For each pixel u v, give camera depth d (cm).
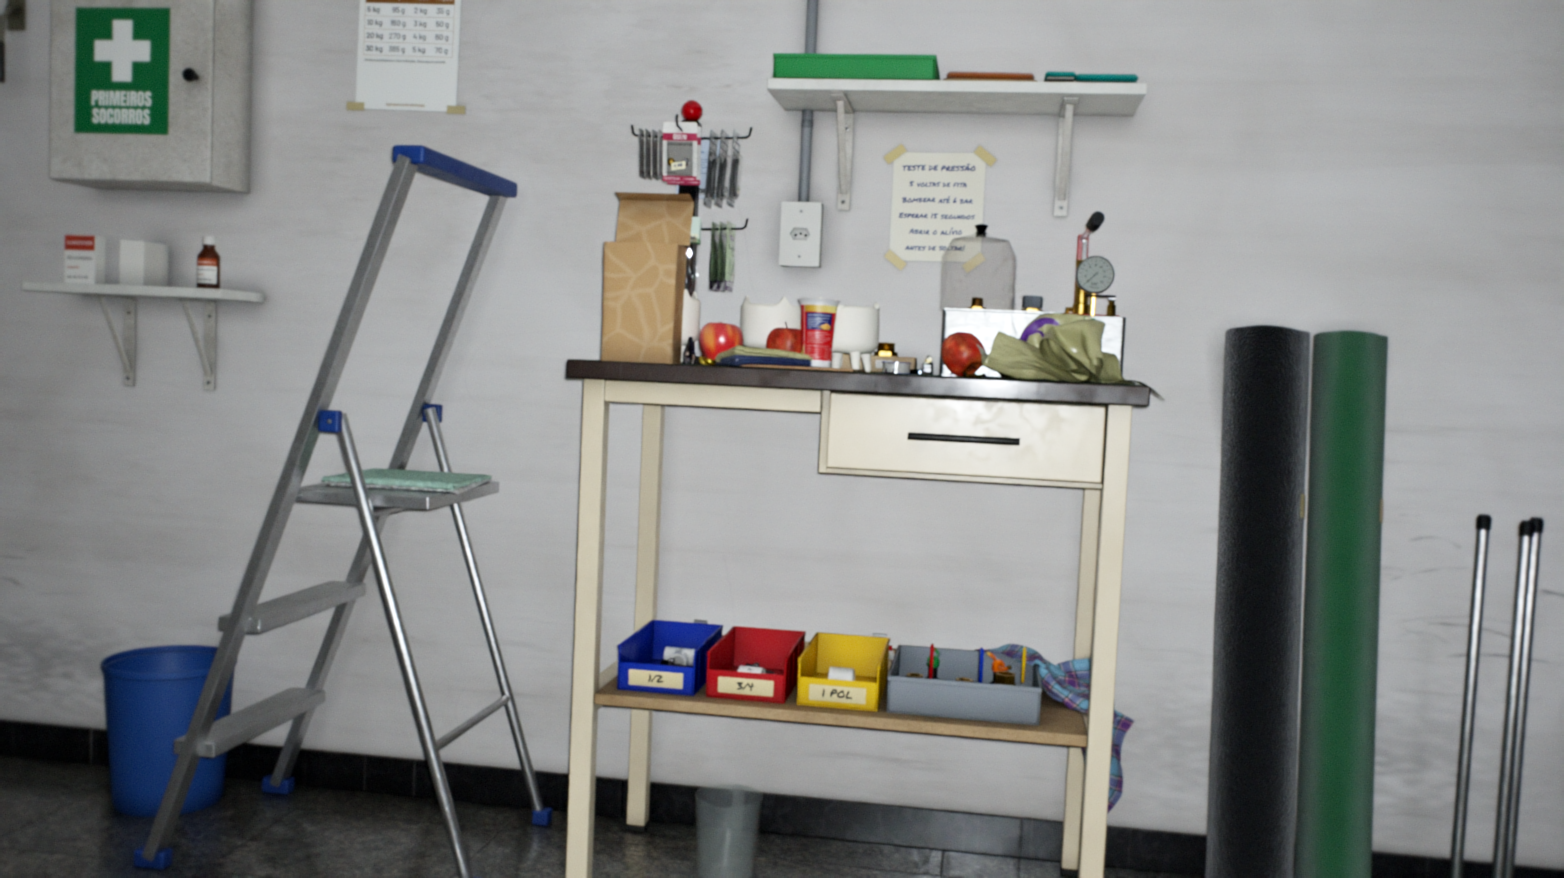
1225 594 222.3
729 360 206.9
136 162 252.2
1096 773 200.3
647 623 233.5
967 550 246.1
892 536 248.1
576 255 254.5
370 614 265.1
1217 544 239.1
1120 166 238.1
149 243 258.5
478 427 259.5
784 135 247.1
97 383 271.6
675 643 236.2
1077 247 233.6
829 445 204.1
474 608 261.6
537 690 260.6
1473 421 231.3
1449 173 229.7
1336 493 221.0
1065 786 240.9
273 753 268.7
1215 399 237.8
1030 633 245.1
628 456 255.1
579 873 213.9
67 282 263.5
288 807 255.3
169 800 220.9
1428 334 231.6
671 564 255.0
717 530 253.2
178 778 220.4
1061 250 240.5
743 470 251.8
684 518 254.1
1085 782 200.8
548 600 259.2
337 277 262.3
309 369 264.2
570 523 257.6
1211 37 234.5
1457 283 230.5
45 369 273.2
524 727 261.4
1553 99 226.5
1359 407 221.1
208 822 245.5
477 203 257.0
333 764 266.8
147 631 272.9
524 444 258.2
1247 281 235.8
